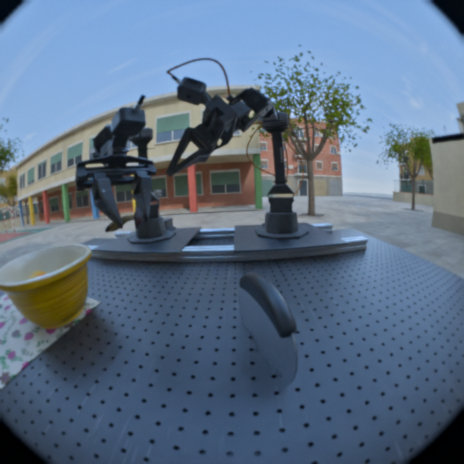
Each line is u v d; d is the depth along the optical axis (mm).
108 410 81
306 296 317
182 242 611
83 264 235
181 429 87
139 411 94
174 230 825
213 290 375
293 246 499
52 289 166
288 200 629
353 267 401
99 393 99
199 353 199
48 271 270
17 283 110
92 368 133
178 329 249
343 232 766
